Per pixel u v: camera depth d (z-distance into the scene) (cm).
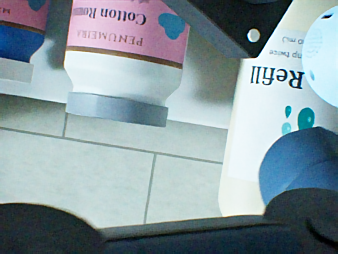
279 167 11.4
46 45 53.5
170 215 55.9
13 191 56.2
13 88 53.6
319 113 44.7
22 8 45.8
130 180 55.9
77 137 56.0
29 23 46.4
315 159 11.1
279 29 44.9
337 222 7.5
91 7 43.6
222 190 46.8
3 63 46.1
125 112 43.6
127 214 56.0
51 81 53.5
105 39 43.0
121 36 42.8
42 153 56.1
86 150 56.0
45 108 56.0
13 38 45.9
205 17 26.8
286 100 44.7
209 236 6.9
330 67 36.2
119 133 55.9
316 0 44.5
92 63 43.3
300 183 10.8
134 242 6.7
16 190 56.2
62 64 53.5
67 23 53.4
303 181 10.8
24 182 56.1
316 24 37.7
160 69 43.8
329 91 37.1
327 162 10.9
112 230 7.0
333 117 45.1
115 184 56.0
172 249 6.7
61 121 56.0
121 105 43.5
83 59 43.7
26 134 56.1
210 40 28.8
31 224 6.7
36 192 56.1
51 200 56.1
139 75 43.1
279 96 44.8
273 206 7.7
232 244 6.9
